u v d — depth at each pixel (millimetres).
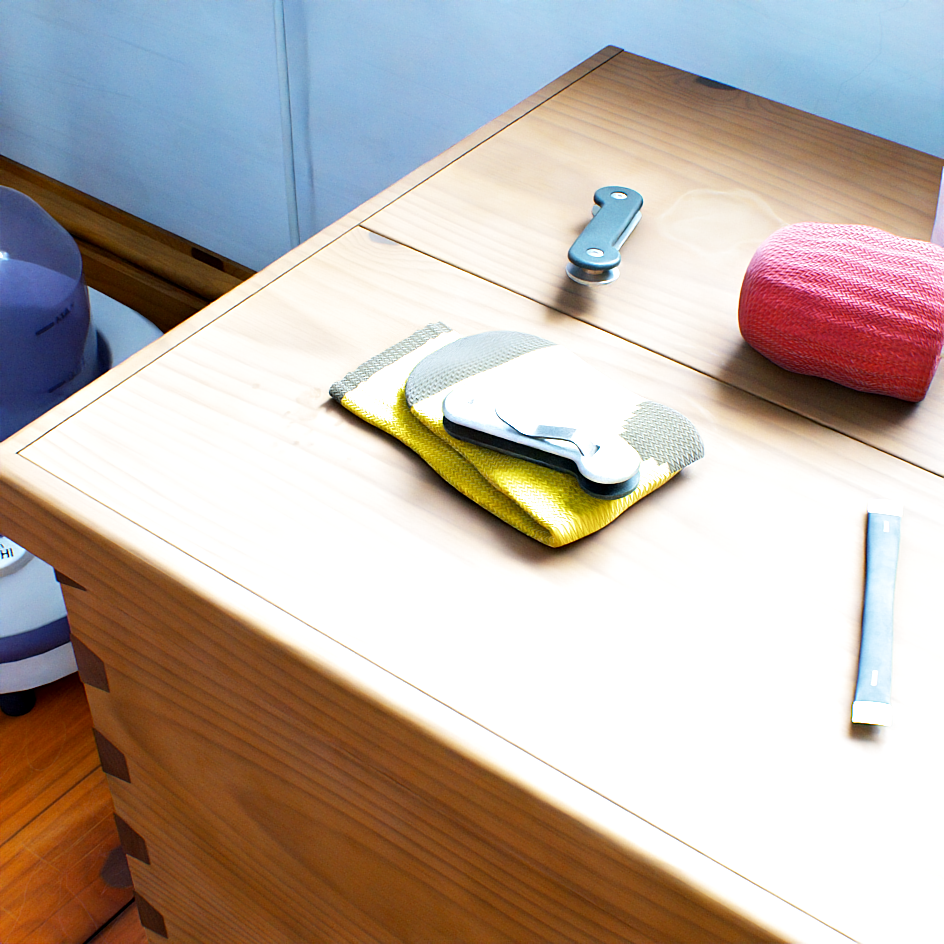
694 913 523
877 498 648
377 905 696
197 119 1312
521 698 577
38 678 1207
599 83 896
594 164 834
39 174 1490
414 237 789
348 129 1210
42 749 1216
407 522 644
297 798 690
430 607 610
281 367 718
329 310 747
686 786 547
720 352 718
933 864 521
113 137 1395
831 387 699
